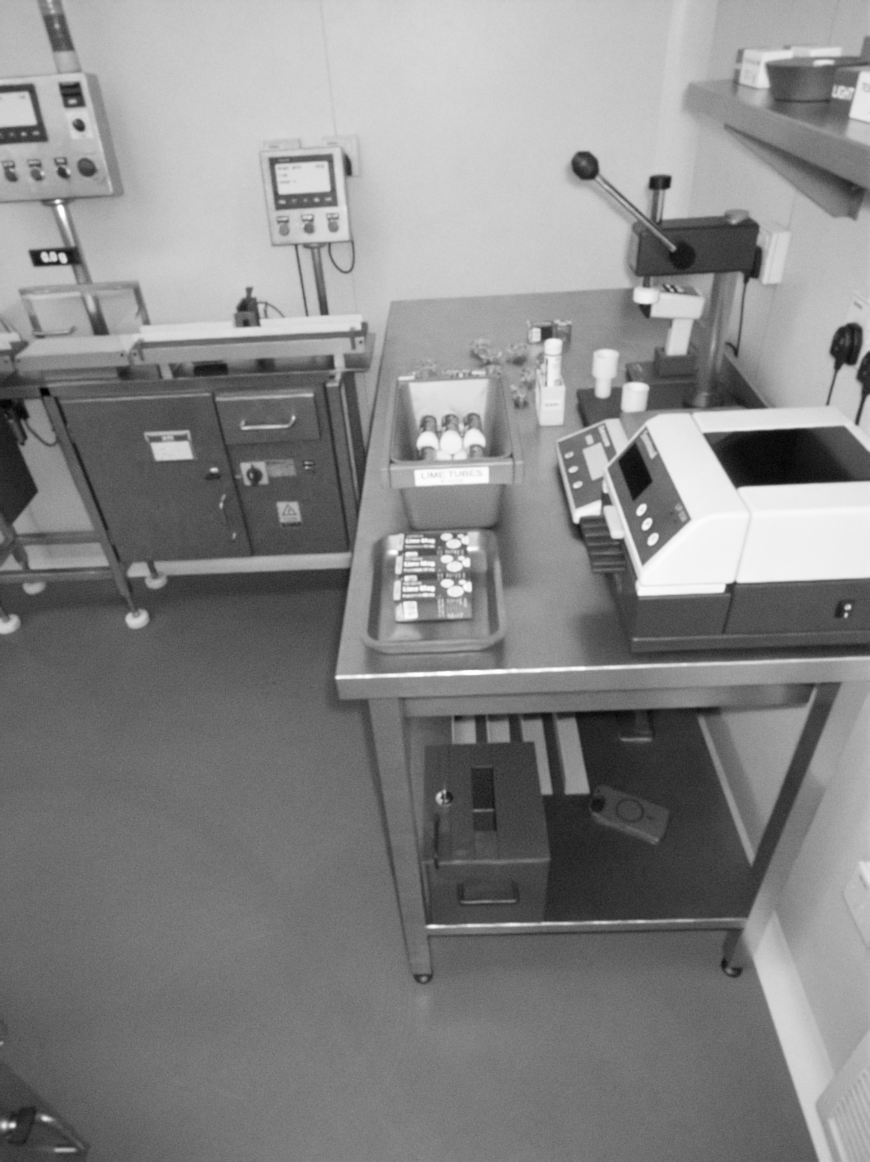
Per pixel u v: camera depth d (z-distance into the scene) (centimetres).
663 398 139.9
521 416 142.3
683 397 137.0
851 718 98.8
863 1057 96.2
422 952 138.7
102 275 201.7
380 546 107.7
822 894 128.1
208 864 169.8
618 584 94.7
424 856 121.2
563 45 170.2
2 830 180.0
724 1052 134.4
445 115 178.7
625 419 120.9
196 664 221.8
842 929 121.6
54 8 155.9
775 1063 132.6
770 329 139.6
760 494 80.2
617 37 169.3
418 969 142.8
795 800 109.8
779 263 132.0
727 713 171.1
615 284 202.5
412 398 126.9
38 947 156.8
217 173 186.5
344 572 253.3
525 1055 135.9
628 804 149.1
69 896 165.5
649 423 96.0
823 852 127.1
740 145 150.1
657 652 90.6
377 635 95.4
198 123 180.0
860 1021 117.1
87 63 172.7
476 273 200.9
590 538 94.9
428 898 137.2
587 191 188.6
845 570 81.9
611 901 134.8
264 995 146.6
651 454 92.0
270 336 184.2
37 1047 141.5
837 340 104.6
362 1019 142.2
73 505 246.8
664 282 184.2
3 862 173.1
